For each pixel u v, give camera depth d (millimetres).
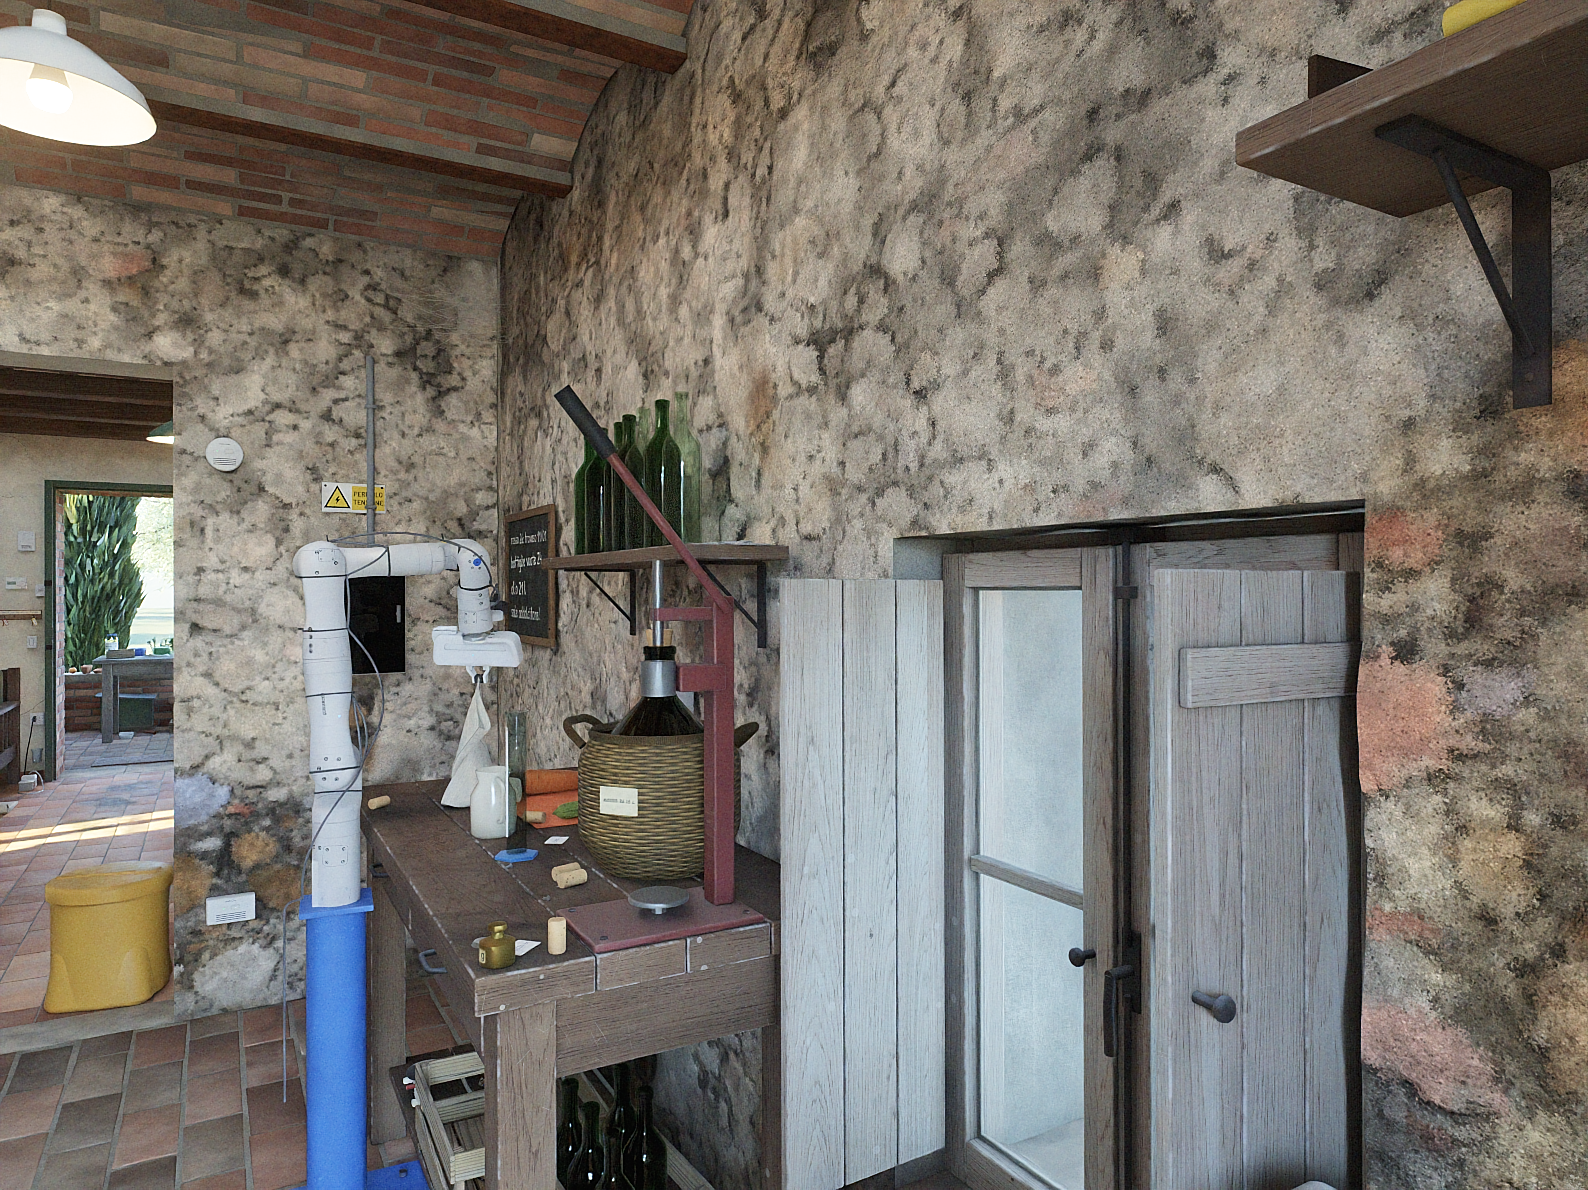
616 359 2560
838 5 1648
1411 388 858
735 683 1986
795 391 1781
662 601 1481
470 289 3568
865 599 1434
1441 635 842
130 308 3066
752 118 1918
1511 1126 794
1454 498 830
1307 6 942
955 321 1388
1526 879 784
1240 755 884
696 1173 1644
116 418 6295
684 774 1660
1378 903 887
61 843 5359
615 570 2389
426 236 3436
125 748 8668
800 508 1762
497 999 1272
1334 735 940
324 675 2032
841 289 1646
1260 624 892
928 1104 1493
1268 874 896
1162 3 1089
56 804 6359
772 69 1844
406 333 3465
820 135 1699
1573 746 758
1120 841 1245
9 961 3639
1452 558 833
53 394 5494
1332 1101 937
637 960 1367
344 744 2046
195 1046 2950
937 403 1421
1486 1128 809
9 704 6798
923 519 1456
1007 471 1302
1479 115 667
